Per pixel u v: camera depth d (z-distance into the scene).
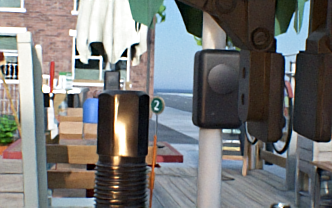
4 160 3.989
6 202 3.996
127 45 4.217
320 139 0.333
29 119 1.696
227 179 8.188
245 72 0.341
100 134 0.300
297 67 0.356
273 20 0.325
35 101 1.932
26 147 1.697
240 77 0.345
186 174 8.607
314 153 6.073
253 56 0.331
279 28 1.621
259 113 0.335
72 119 4.710
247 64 0.335
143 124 0.300
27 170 1.698
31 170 1.700
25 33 1.689
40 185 1.940
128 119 0.294
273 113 0.327
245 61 0.338
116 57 4.178
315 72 0.334
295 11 1.468
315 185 5.775
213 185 1.510
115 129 0.294
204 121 1.487
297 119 0.356
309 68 0.341
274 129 0.328
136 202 0.295
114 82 4.315
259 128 0.340
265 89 0.332
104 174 0.295
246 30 0.326
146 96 0.301
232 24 0.328
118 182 0.294
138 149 0.296
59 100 5.356
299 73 0.353
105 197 0.295
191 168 9.251
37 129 1.934
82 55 4.258
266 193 7.263
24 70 1.691
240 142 8.761
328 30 0.333
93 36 4.172
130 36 4.209
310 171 6.143
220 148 1.518
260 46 0.327
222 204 6.494
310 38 0.347
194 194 7.039
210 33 1.504
